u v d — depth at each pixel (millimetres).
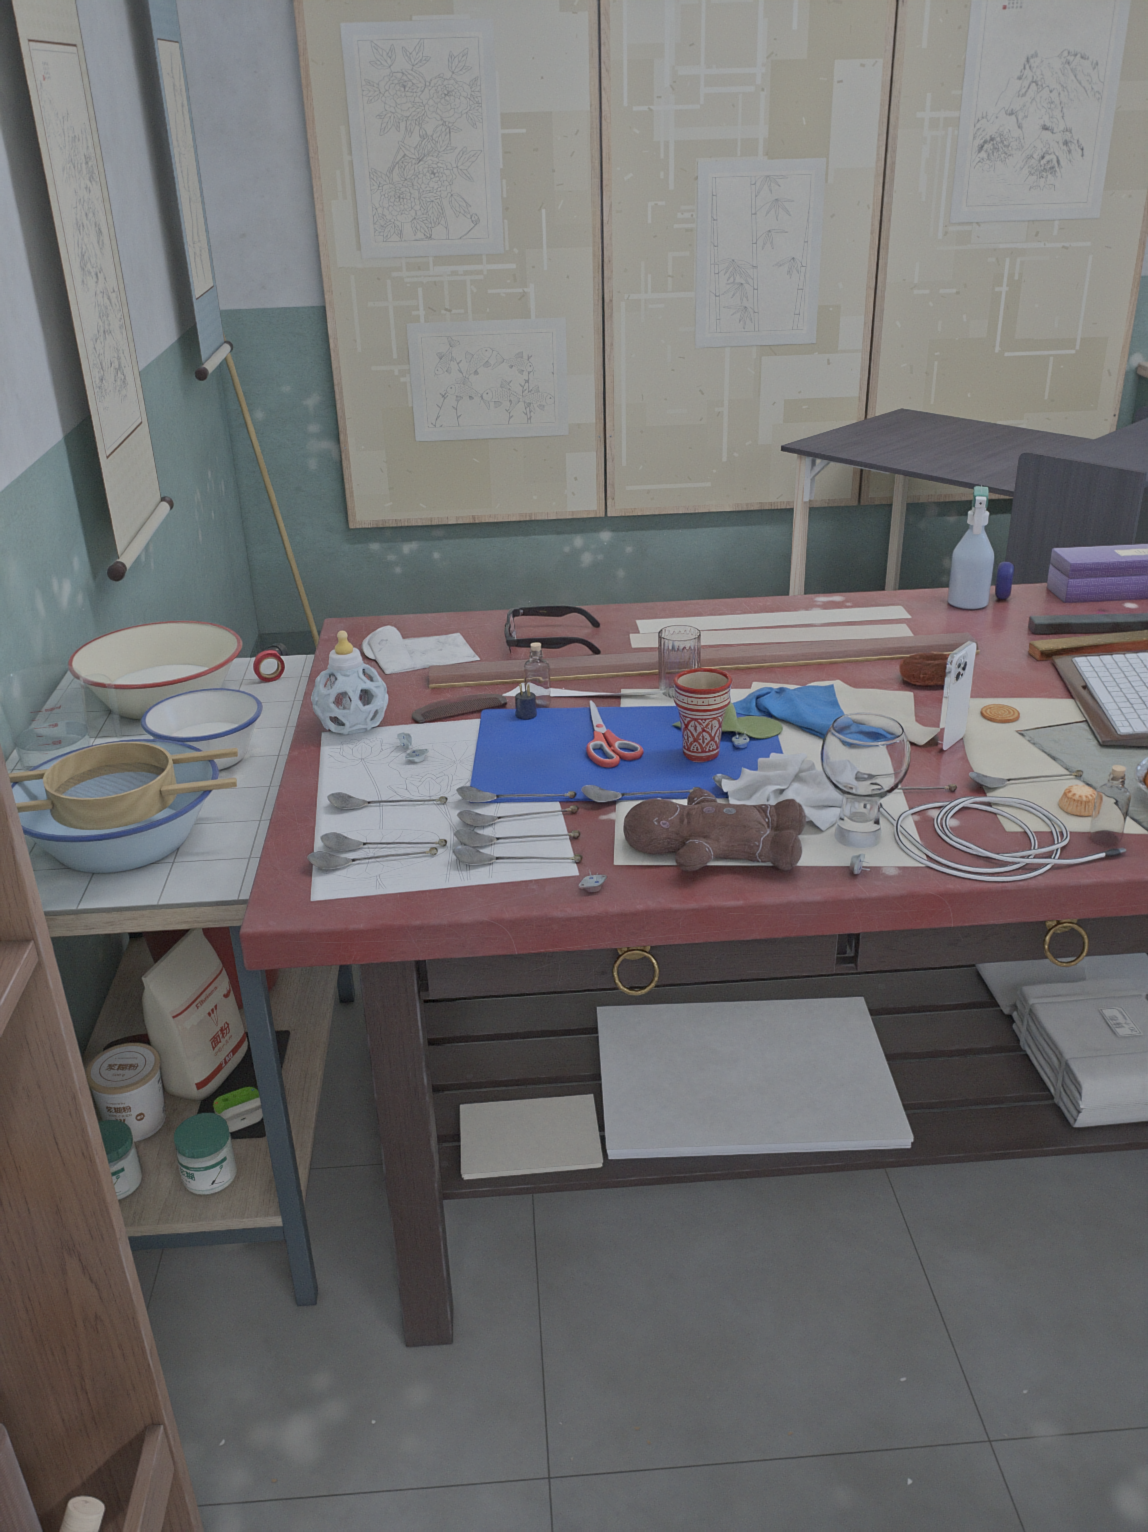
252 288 3733
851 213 3698
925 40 3508
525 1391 1852
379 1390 1860
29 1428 1291
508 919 1499
